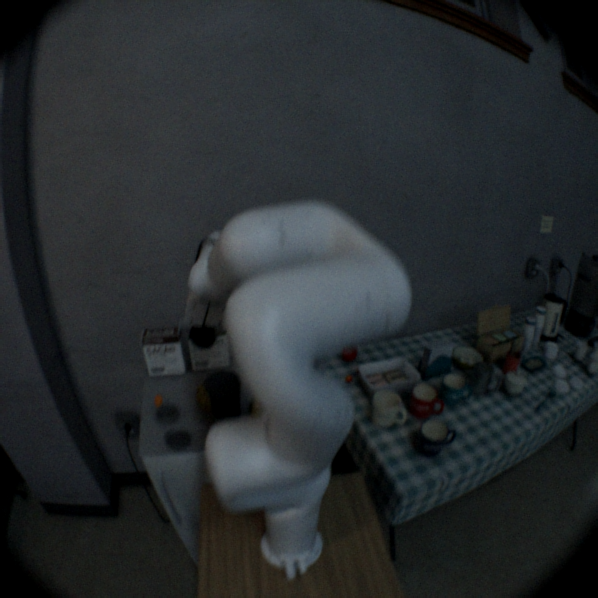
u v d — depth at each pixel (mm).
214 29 910
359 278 295
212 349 1171
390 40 1067
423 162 1325
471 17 1028
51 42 723
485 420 1040
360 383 1279
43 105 831
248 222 357
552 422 995
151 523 1375
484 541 1198
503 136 1372
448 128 1288
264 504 440
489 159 1403
